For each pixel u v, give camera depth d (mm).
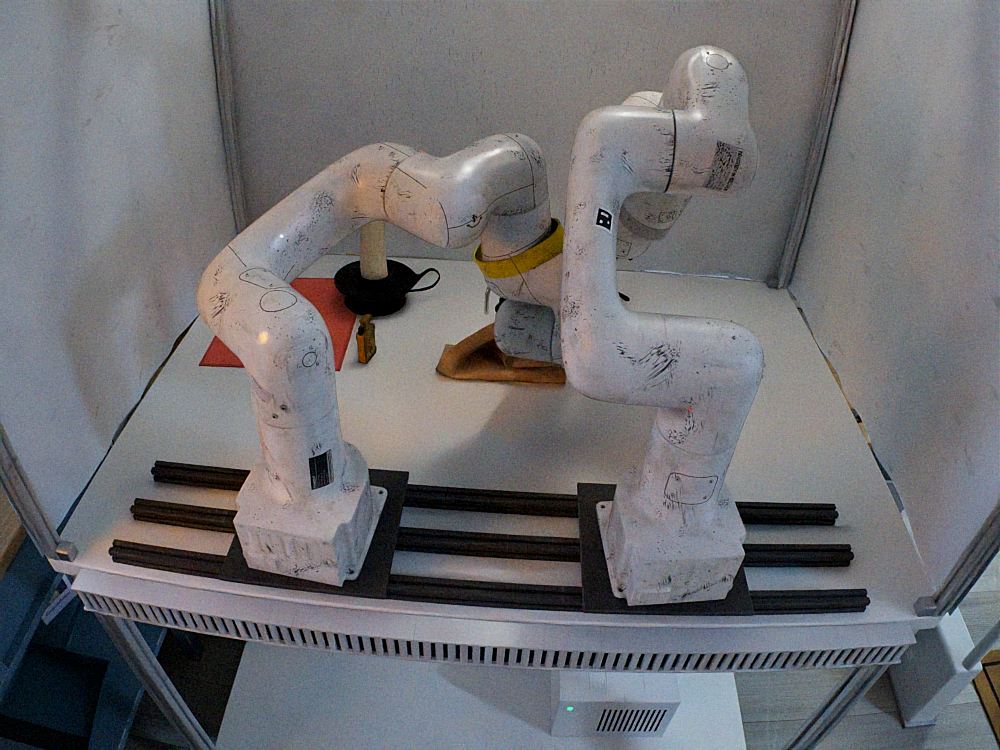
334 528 639
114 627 787
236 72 1085
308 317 567
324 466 646
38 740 1090
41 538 672
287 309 560
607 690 1143
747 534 780
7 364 626
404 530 744
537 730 1228
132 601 666
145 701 1412
